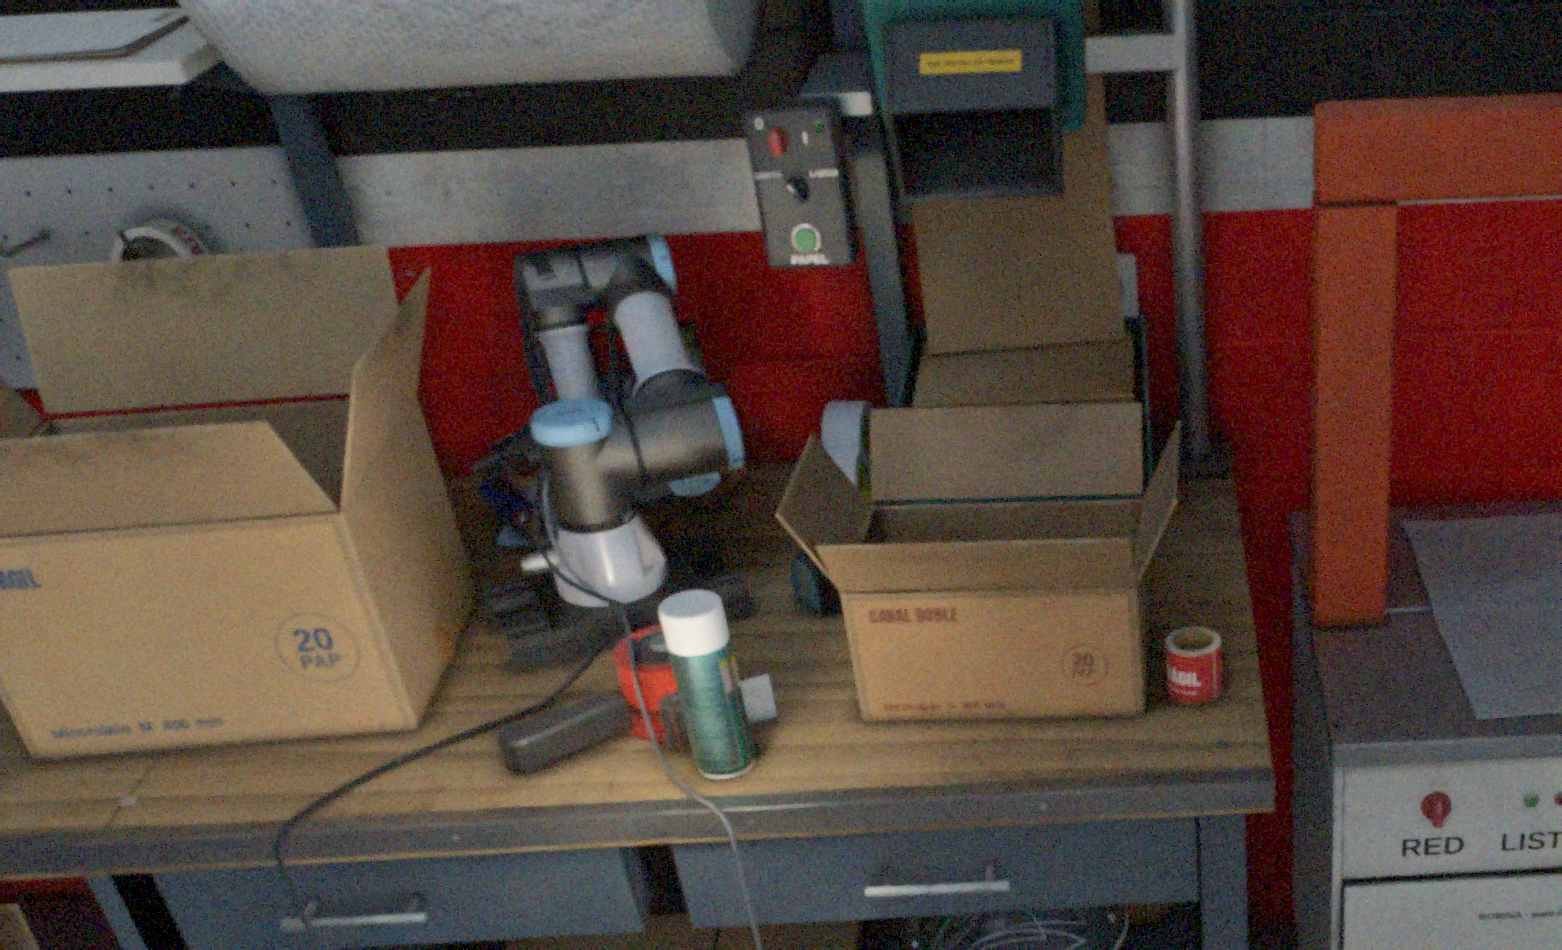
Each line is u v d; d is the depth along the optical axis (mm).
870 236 2251
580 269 2068
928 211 2236
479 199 2235
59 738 1902
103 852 1799
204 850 1805
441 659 2037
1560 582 2289
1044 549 1753
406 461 1978
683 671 1782
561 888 1903
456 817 1816
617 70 1851
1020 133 1881
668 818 1819
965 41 1789
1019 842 1906
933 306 2253
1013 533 2026
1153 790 1837
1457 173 1876
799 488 1861
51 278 1943
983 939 2345
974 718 1941
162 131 2160
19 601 1803
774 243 2003
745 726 1849
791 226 1993
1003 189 1842
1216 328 2401
